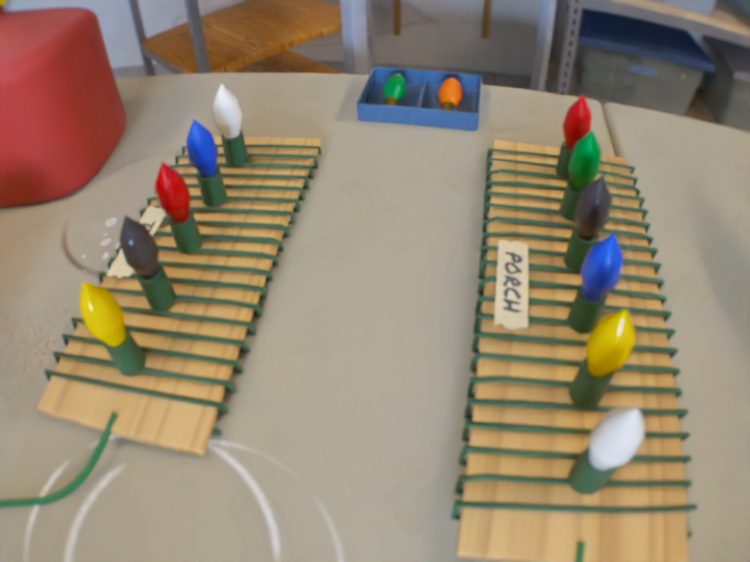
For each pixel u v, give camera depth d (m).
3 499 0.222
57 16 0.346
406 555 0.218
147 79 0.545
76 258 0.349
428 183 0.394
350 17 0.632
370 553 0.219
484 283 0.309
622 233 0.333
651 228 0.360
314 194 0.388
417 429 0.262
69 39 0.340
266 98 0.491
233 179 0.384
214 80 0.527
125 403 0.257
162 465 0.246
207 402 0.255
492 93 0.491
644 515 0.212
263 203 0.363
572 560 0.201
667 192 0.390
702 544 0.208
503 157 0.396
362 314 0.312
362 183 0.395
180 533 0.222
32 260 0.349
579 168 0.309
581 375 0.238
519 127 0.448
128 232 0.254
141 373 0.270
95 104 0.393
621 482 0.220
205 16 1.423
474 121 0.435
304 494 0.239
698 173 0.409
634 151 0.428
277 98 0.490
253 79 0.522
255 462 0.249
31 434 0.252
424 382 0.281
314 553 0.218
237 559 0.215
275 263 0.330
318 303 0.318
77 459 0.244
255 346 0.297
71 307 0.317
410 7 1.962
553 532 0.211
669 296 0.317
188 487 0.239
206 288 0.311
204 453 0.252
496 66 2.088
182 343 0.284
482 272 0.321
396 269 0.336
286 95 0.494
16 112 0.326
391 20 2.018
